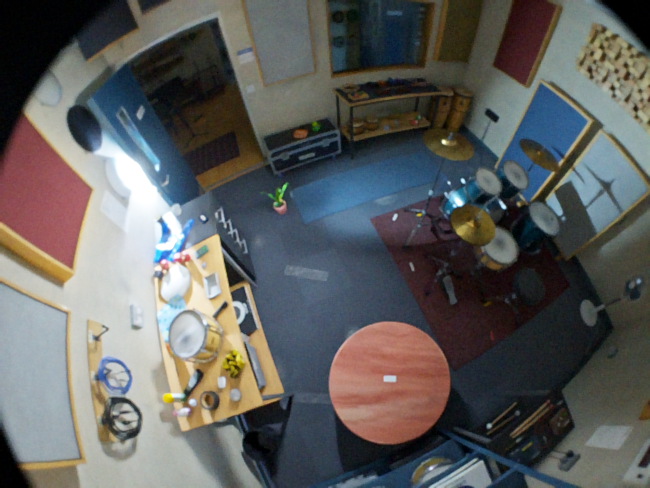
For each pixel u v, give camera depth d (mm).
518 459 1109
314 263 2489
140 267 1336
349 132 2827
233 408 1176
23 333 324
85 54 543
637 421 721
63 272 595
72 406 449
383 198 2792
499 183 1780
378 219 2673
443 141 1511
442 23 1792
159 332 1344
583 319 2212
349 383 1682
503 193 1962
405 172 2953
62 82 444
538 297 1799
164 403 1102
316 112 2648
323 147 2762
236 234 2038
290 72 1956
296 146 2581
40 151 402
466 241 1554
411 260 2488
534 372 2047
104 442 570
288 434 1906
